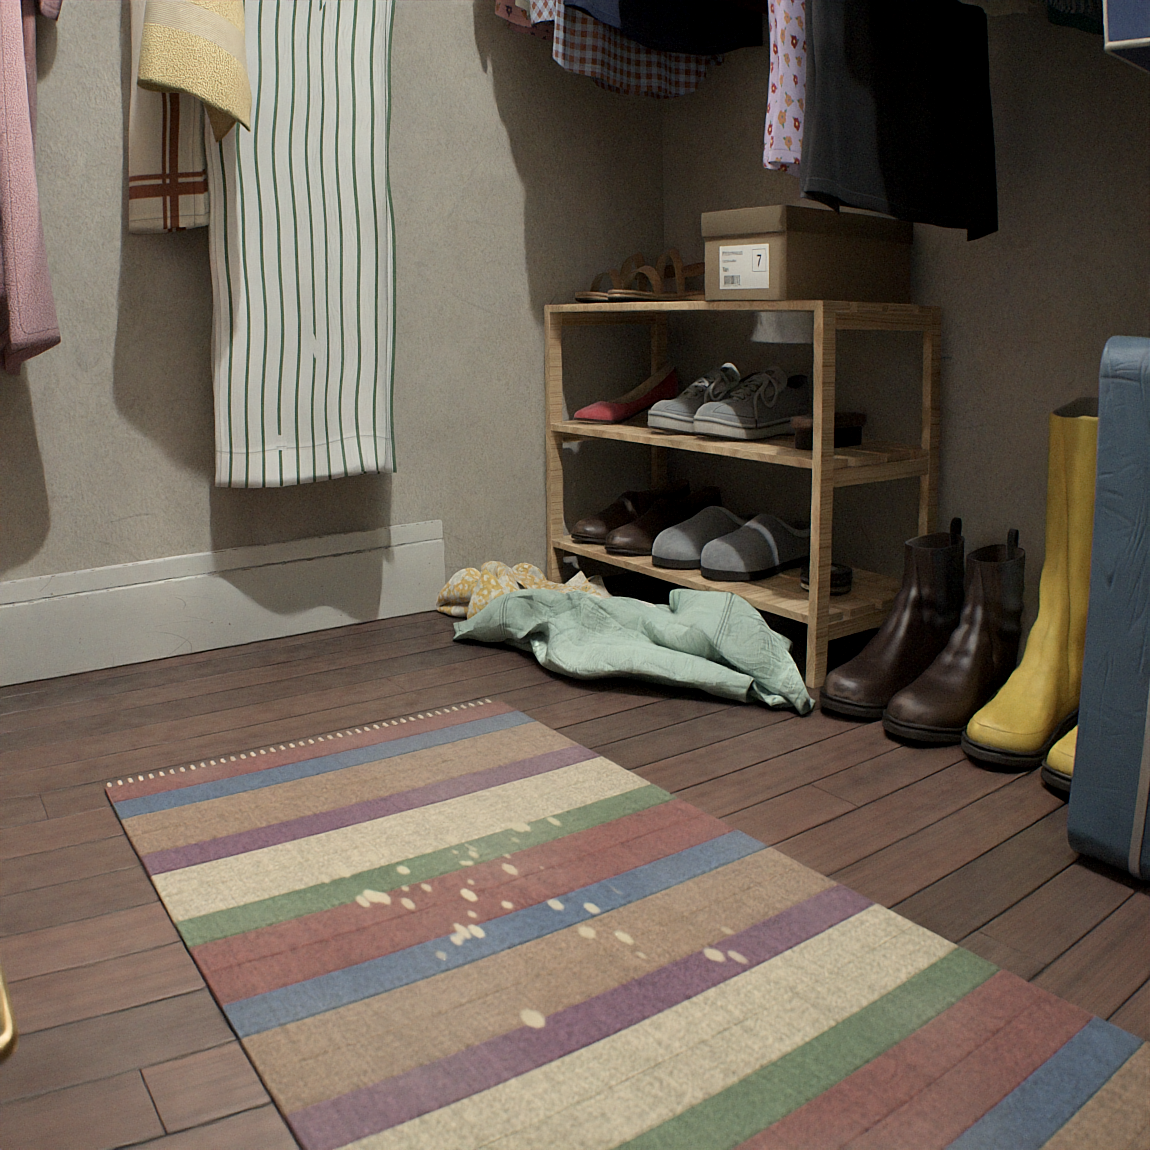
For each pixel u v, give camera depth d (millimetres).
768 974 871
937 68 1331
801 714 1476
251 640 1891
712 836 1123
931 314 1616
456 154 1989
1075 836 994
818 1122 691
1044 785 1193
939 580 1489
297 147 1687
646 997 853
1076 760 988
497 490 2135
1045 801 1152
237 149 1654
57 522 1706
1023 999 792
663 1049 786
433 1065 779
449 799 1241
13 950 929
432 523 2056
